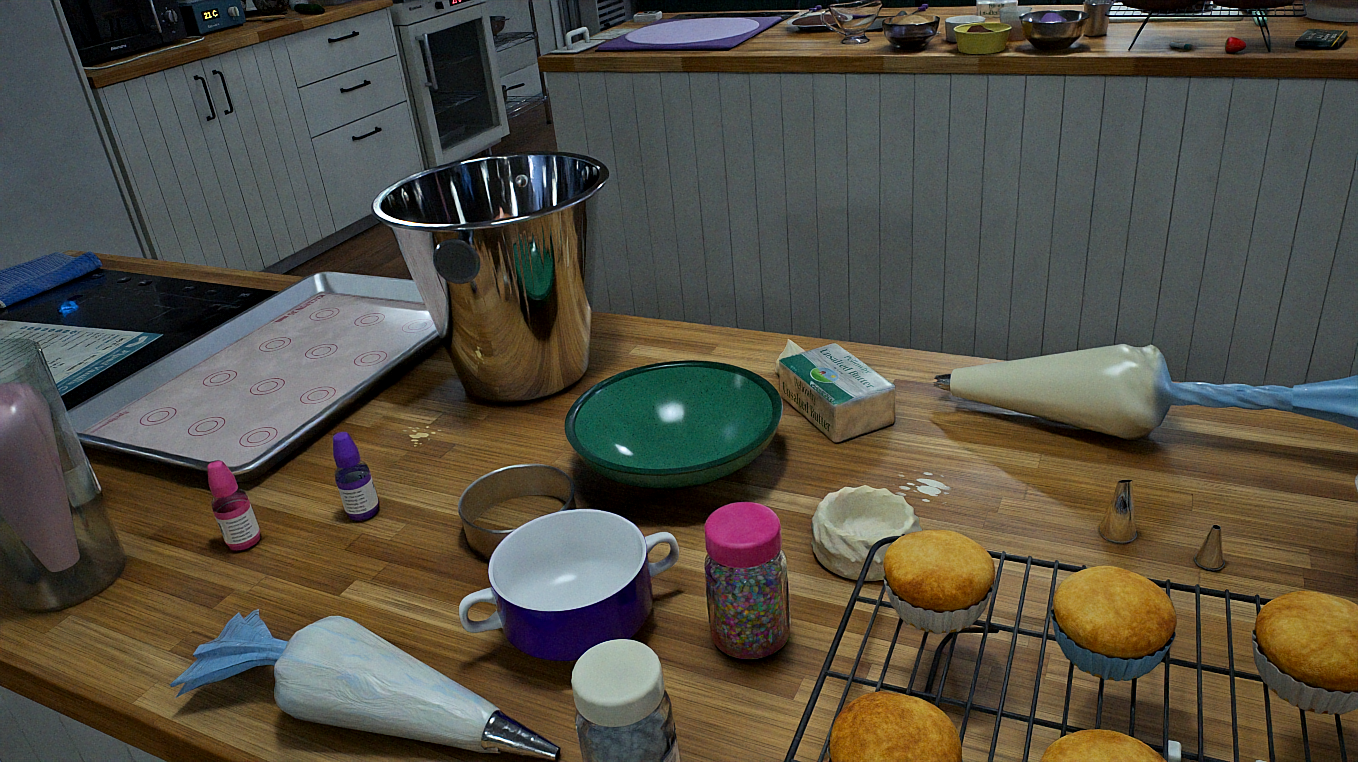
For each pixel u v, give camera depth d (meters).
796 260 2.556
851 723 0.465
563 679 0.634
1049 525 0.722
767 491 0.793
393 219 0.853
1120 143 2.088
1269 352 2.158
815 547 0.712
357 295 1.227
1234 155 2.003
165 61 3.307
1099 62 2.020
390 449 0.905
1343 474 0.740
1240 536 0.691
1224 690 0.574
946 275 2.399
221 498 0.787
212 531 0.816
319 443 0.927
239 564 0.772
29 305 1.316
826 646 0.637
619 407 0.871
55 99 2.932
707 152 2.519
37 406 0.712
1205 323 2.187
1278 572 0.655
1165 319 2.221
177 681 0.624
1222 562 0.664
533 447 0.885
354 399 0.975
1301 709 0.496
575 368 0.963
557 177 0.995
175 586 0.755
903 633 0.641
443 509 0.813
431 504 0.821
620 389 0.877
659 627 0.667
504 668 0.647
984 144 2.214
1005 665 0.608
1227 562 0.669
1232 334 2.174
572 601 0.686
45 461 0.714
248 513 0.780
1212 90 1.965
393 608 0.710
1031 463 0.792
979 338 2.440
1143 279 2.201
